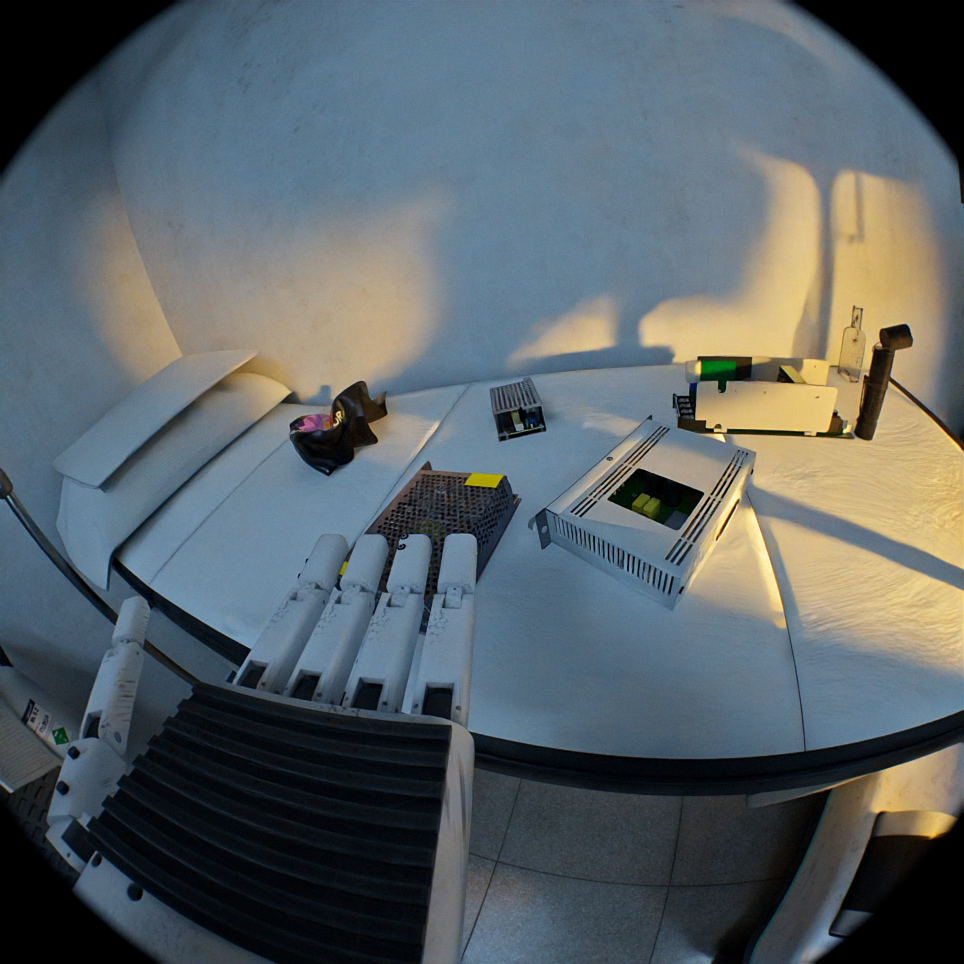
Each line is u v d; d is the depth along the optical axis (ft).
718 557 0.765
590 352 1.877
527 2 0.653
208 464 2.061
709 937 0.818
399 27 0.820
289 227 1.764
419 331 2.080
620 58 0.795
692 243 1.323
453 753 0.215
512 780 2.289
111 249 1.744
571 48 0.816
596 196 1.327
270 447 2.180
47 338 1.390
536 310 1.811
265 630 0.345
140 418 1.643
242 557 1.276
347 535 1.217
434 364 2.207
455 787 0.190
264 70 0.974
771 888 0.923
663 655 0.629
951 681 0.255
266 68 0.965
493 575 0.923
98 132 0.972
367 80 1.070
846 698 0.393
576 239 1.501
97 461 1.341
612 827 1.790
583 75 0.911
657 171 1.150
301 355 2.430
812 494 0.798
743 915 0.851
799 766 0.363
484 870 1.712
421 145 1.325
